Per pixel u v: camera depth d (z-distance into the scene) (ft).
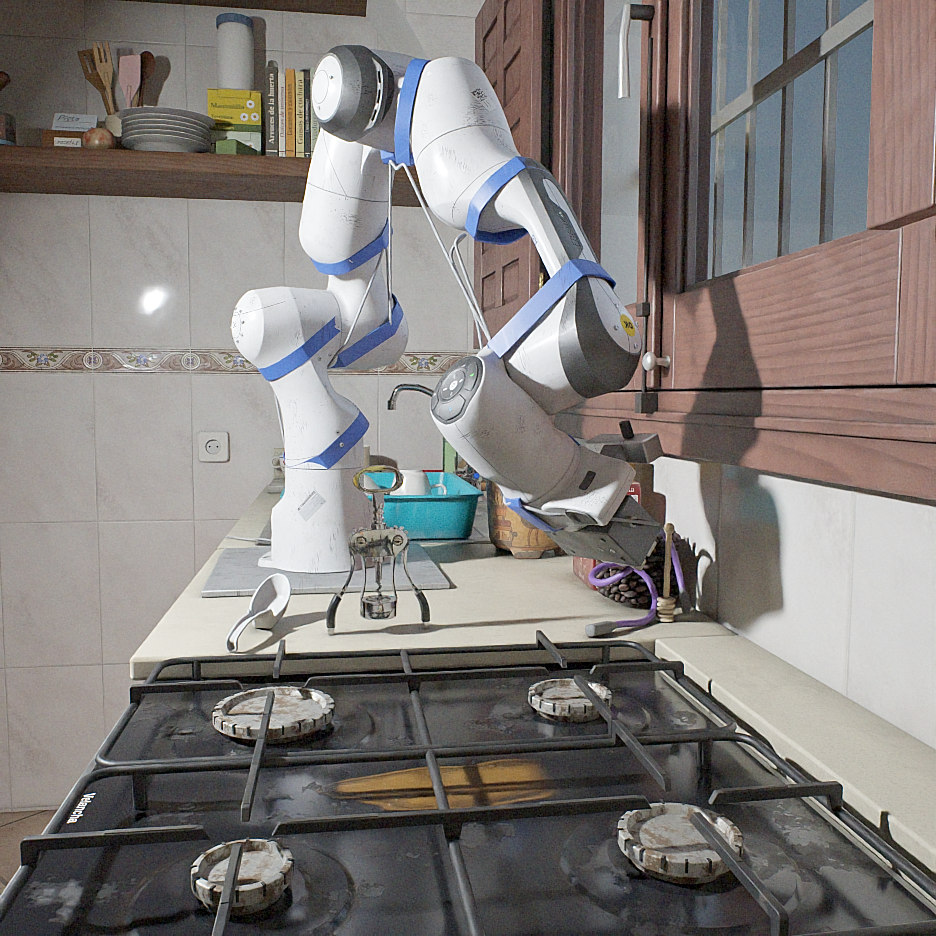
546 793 1.958
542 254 2.761
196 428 7.768
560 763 2.125
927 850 1.569
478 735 2.299
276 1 7.398
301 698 2.422
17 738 7.746
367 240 3.689
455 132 2.921
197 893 1.471
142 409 7.682
